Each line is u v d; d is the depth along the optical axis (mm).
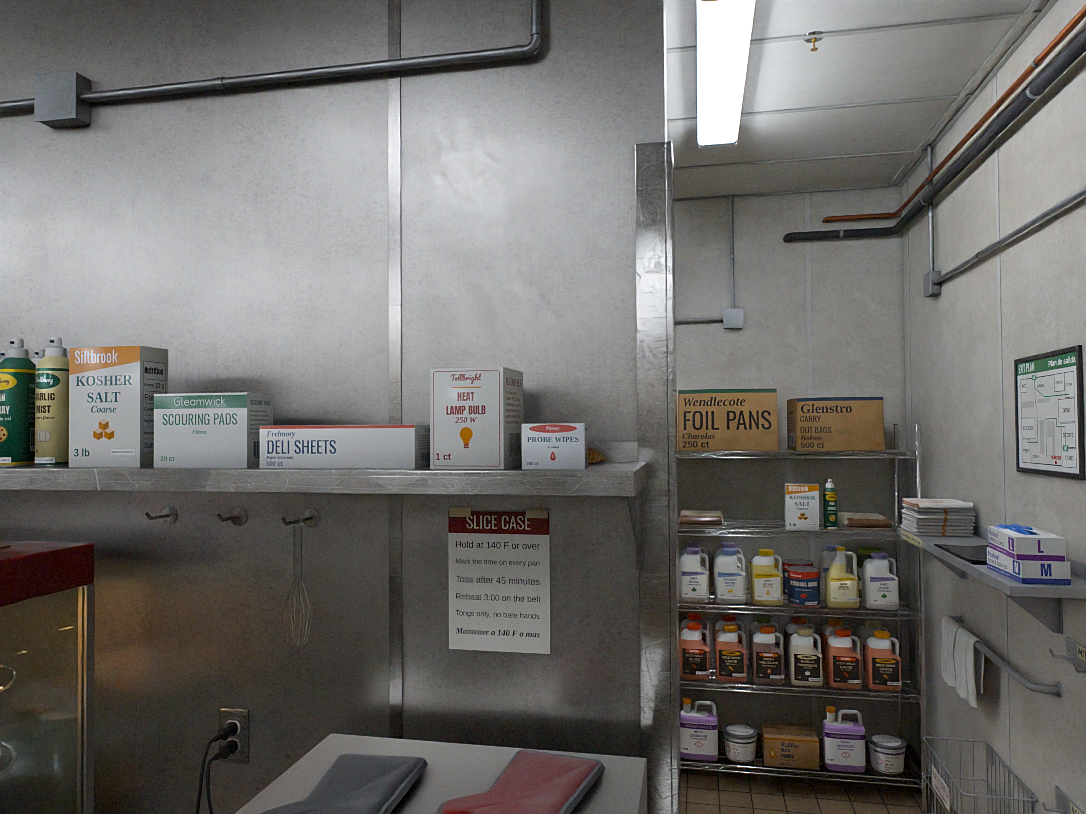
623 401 1480
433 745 1427
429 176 1568
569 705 1489
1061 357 2304
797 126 3292
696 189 4158
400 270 1574
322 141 1617
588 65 1507
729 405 3847
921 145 3506
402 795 1201
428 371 1560
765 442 3805
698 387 4300
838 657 3696
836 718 4120
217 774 1636
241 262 1649
